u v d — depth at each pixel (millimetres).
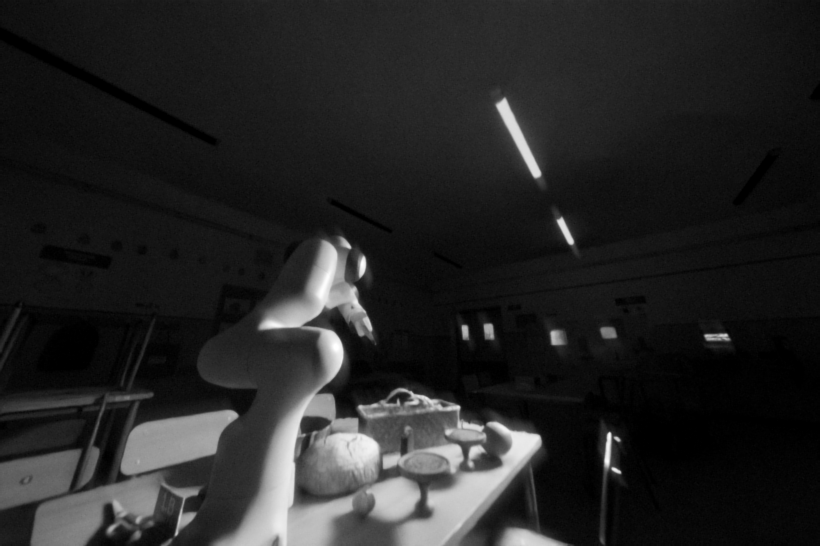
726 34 1708
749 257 3843
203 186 3219
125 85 2004
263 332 440
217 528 330
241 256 3613
